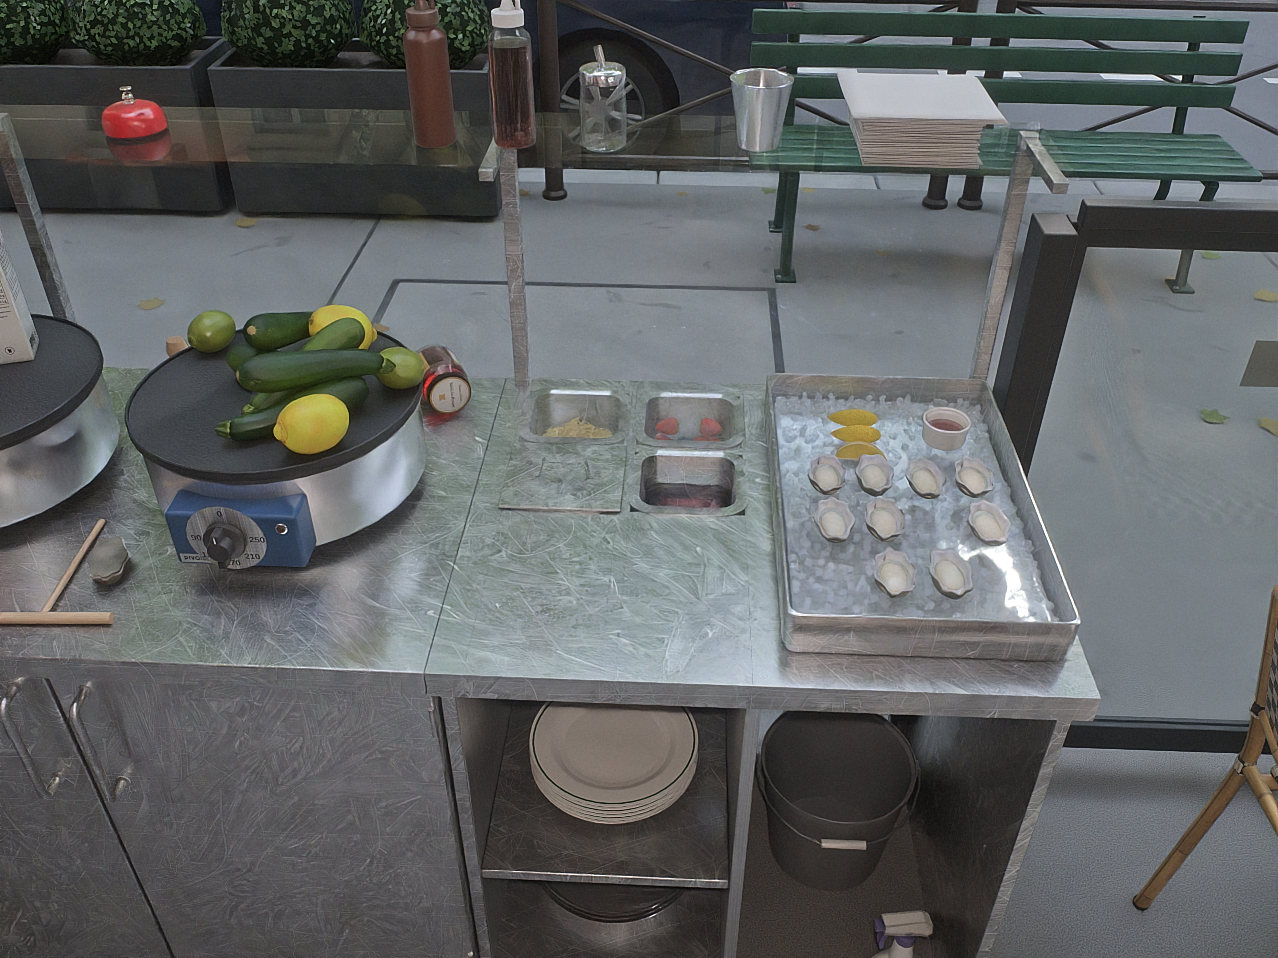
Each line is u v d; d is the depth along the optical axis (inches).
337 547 59.55
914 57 160.83
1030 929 80.03
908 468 61.22
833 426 68.60
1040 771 56.91
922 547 59.20
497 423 69.34
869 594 56.19
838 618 51.72
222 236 177.05
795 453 66.24
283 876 64.28
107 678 53.48
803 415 69.60
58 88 171.36
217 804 60.55
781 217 177.11
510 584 57.20
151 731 57.18
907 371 143.59
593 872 64.57
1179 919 80.64
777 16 159.39
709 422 71.07
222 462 55.18
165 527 60.88
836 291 161.91
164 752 58.13
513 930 72.66
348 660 52.79
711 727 73.45
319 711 55.59
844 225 181.08
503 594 56.59
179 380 61.50
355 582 57.29
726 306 157.93
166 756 58.32
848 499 62.60
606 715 71.74
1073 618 52.03
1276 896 82.14
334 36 169.42
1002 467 64.39
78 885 65.97
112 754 58.46
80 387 60.88
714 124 204.54
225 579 57.44
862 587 56.62
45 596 56.33
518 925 72.95
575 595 56.54
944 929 75.18
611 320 154.45
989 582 56.95
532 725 70.37
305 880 64.41
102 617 54.36
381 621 54.96
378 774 58.30
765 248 173.79
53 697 56.16
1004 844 62.36
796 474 64.52
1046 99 162.41
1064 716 51.76
